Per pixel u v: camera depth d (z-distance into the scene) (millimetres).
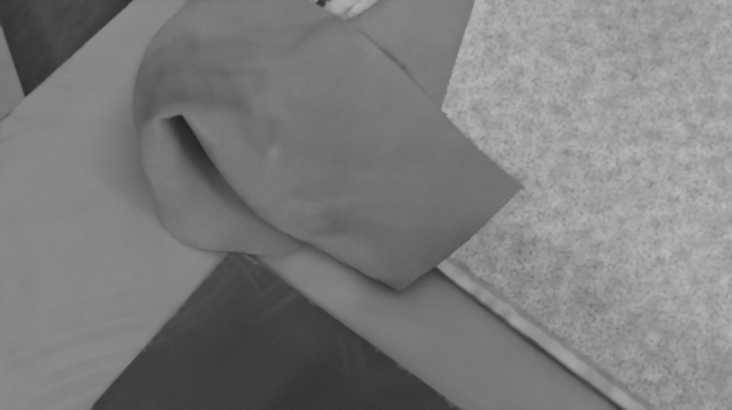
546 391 898
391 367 898
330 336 905
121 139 962
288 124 955
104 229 937
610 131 965
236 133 924
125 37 993
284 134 950
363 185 941
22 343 906
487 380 900
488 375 902
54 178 950
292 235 929
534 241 933
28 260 928
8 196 945
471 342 910
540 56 986
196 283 923
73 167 954
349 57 974
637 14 1000
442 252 925
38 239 933
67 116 968
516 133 963
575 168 954
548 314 913
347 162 948
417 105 966
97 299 918
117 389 890
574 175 952
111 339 908
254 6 995
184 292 920
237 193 931
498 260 927
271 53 978
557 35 993
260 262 929
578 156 957
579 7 1002
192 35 985
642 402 892
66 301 917
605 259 929
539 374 902
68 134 963
